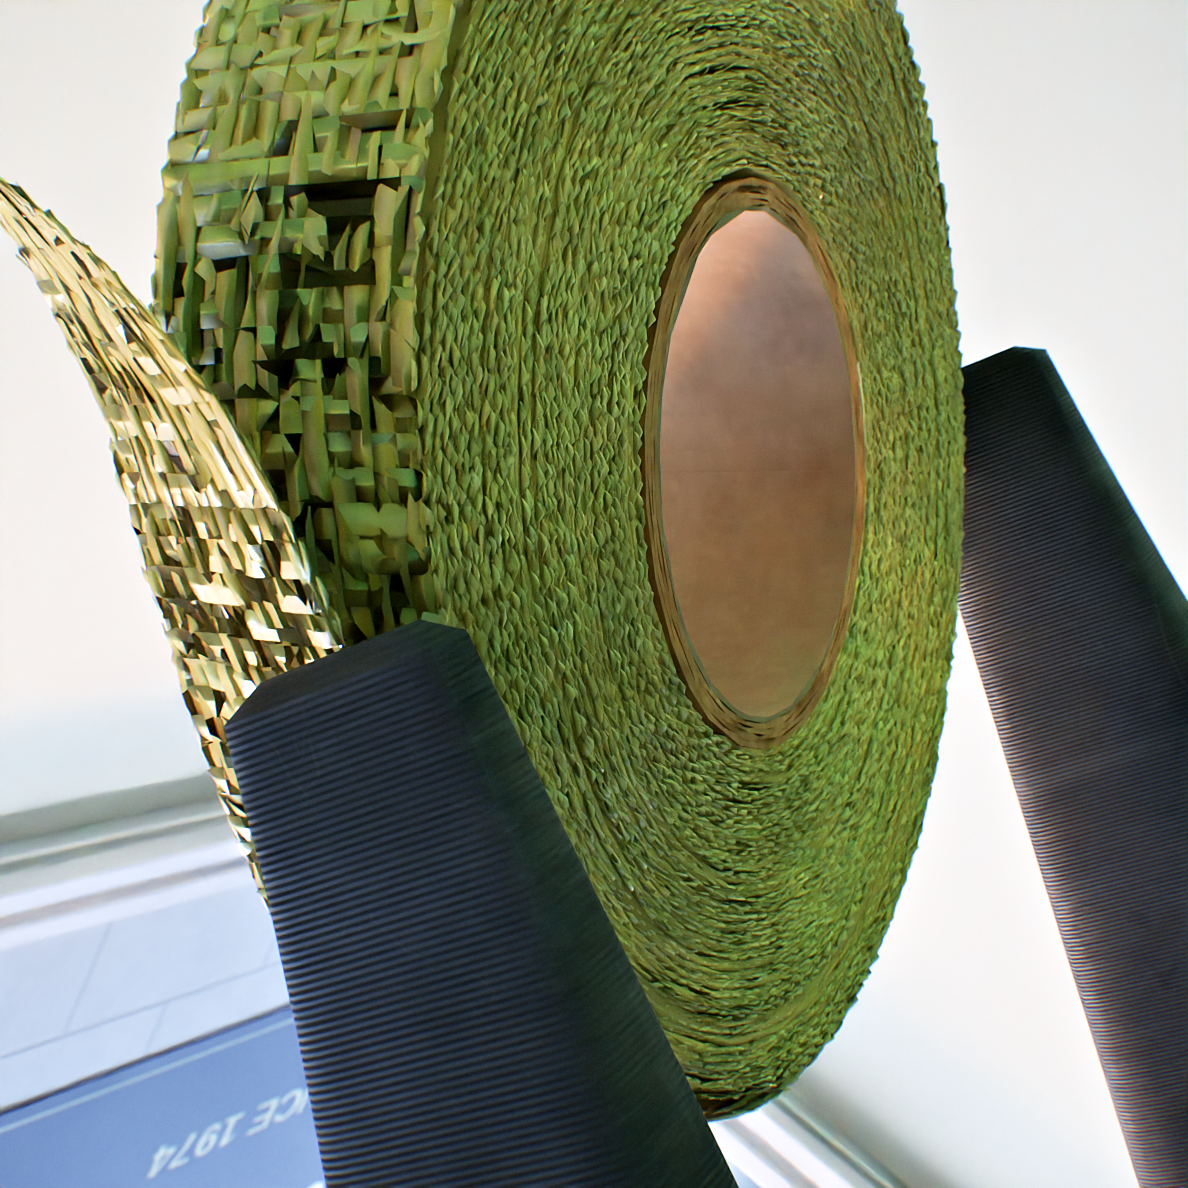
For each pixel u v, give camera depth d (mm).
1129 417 1128
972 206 1169
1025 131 1150
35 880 1120
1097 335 1135
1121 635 185
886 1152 1232
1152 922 190
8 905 1104
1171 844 187
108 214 949
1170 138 1108
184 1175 3386
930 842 1206
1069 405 185
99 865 1158
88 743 1151
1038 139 1146
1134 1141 196
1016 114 1152
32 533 1025
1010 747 192
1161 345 1117
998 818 1182
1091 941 193
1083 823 190
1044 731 190
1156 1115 194
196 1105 3287
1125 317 1126
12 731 1095
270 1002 3303
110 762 1176
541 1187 96
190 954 3028
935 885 1206
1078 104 1133
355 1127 102
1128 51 1117
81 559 1064
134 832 1204
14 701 1084
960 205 1173
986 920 1190
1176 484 1117
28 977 2734
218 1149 3431
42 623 1067
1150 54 1111
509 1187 97
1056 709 189
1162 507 1122
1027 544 187
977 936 1193
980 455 187
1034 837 194
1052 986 1171
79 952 2796
